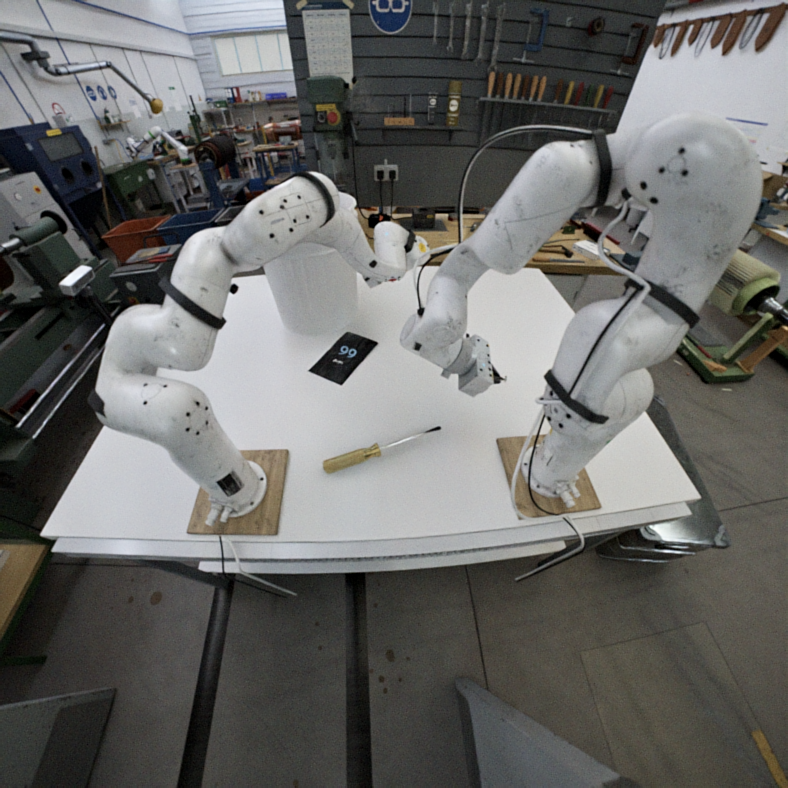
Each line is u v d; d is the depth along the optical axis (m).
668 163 0.216
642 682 0.969
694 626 1.074
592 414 0.353
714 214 0.220
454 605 1.187
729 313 1.920
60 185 2.635
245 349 0.909
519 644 1.082
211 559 0.549
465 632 1.118
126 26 3.888
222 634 1.092
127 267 1.888
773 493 1.442
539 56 1.205
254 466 0.630
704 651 1.014
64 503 0.576
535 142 1.494
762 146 3.228
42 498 1.419
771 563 1.209
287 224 0.408
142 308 0.389
